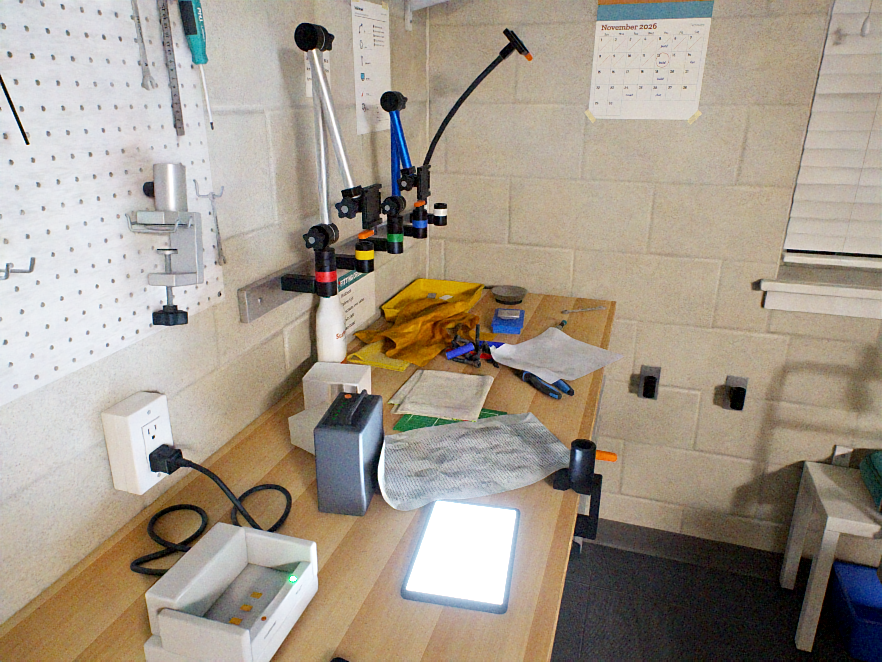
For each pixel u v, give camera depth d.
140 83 0.827
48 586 0.810
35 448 0.768
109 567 0.839
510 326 1.639
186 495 0.985
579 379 1.388
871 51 1.608
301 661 0.703
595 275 1.944
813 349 1.831
